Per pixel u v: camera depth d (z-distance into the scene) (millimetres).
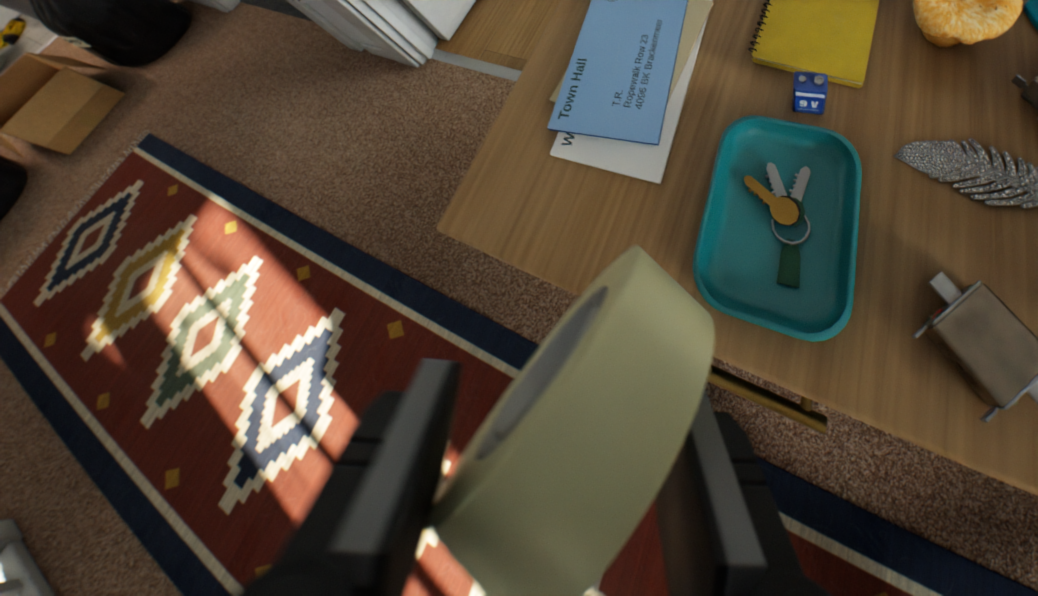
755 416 891
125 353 1250
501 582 64
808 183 379
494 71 1541
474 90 1519
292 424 1058
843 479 812
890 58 430
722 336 335
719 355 330
